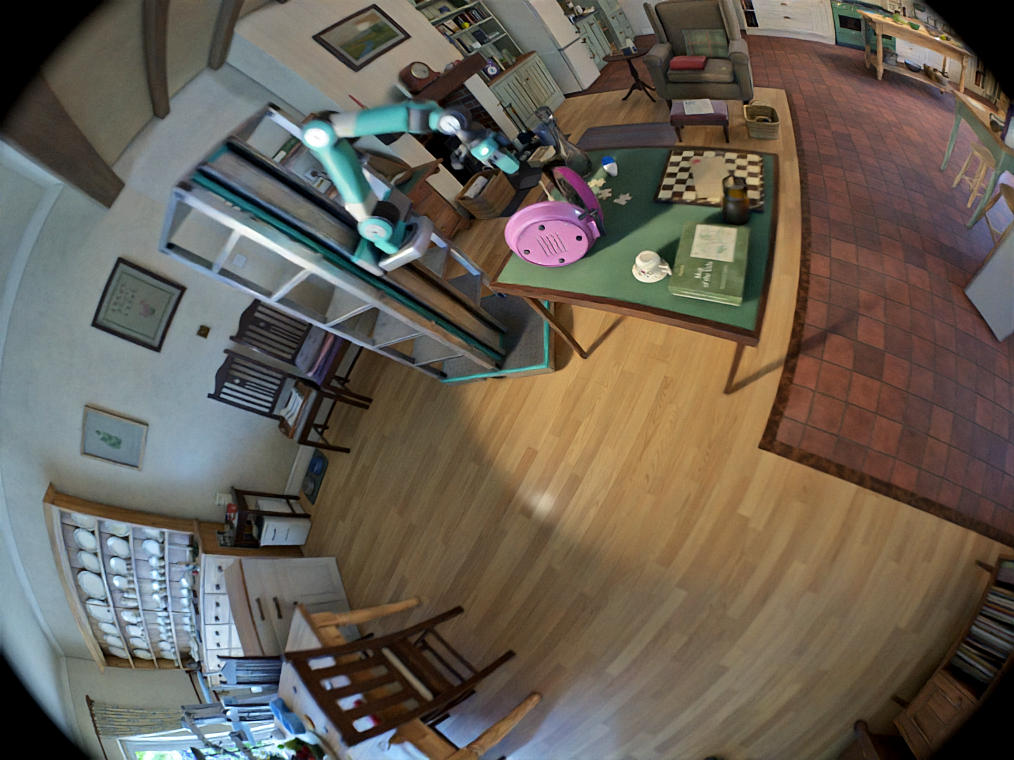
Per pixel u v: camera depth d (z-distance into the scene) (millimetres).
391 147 1759
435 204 2146
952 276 552
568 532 1324
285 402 2279
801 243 1120
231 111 1031
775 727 441
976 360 448
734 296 583
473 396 1844
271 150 1426
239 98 1008
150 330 1267
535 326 1607
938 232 591
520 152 2590
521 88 2240
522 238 764
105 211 699
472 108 2142
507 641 1242
